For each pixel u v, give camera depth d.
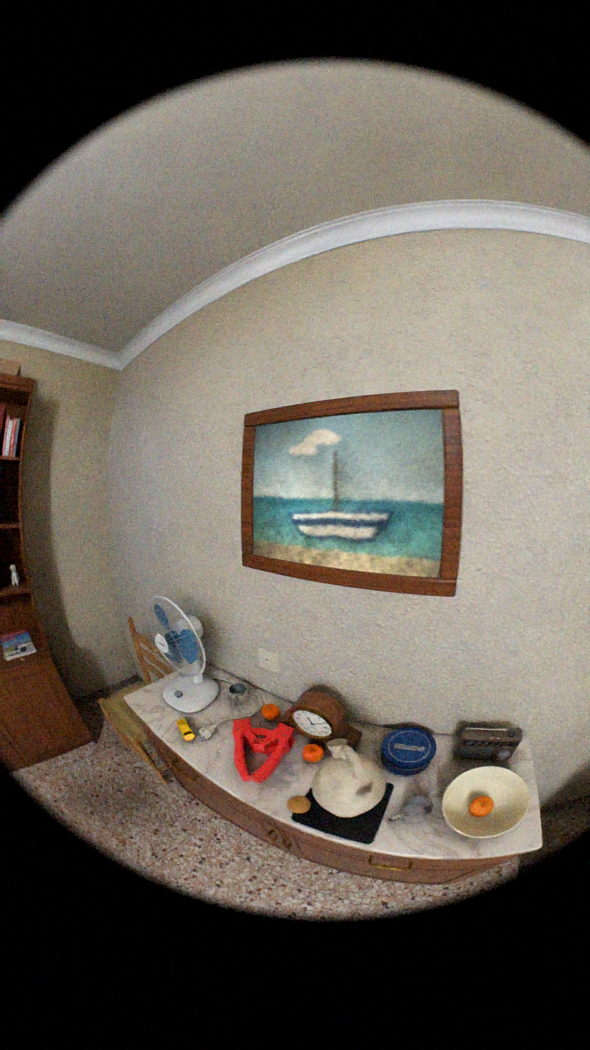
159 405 1.029
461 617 0.525
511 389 0.483
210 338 0.893
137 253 0.537
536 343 0.444
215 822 0.389
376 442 0.603
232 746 0.462
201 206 0.430
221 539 0.824
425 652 0.554
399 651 0.582
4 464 0.612
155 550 1.023
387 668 0.592
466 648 0.512
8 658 0.328
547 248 0.370
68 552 1.034
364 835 0.192
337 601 0.654
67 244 0.289
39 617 0.678
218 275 0.813
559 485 0.438
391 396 0.576
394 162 0.309
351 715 0.627
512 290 0.453
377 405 0.590
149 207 0.348
